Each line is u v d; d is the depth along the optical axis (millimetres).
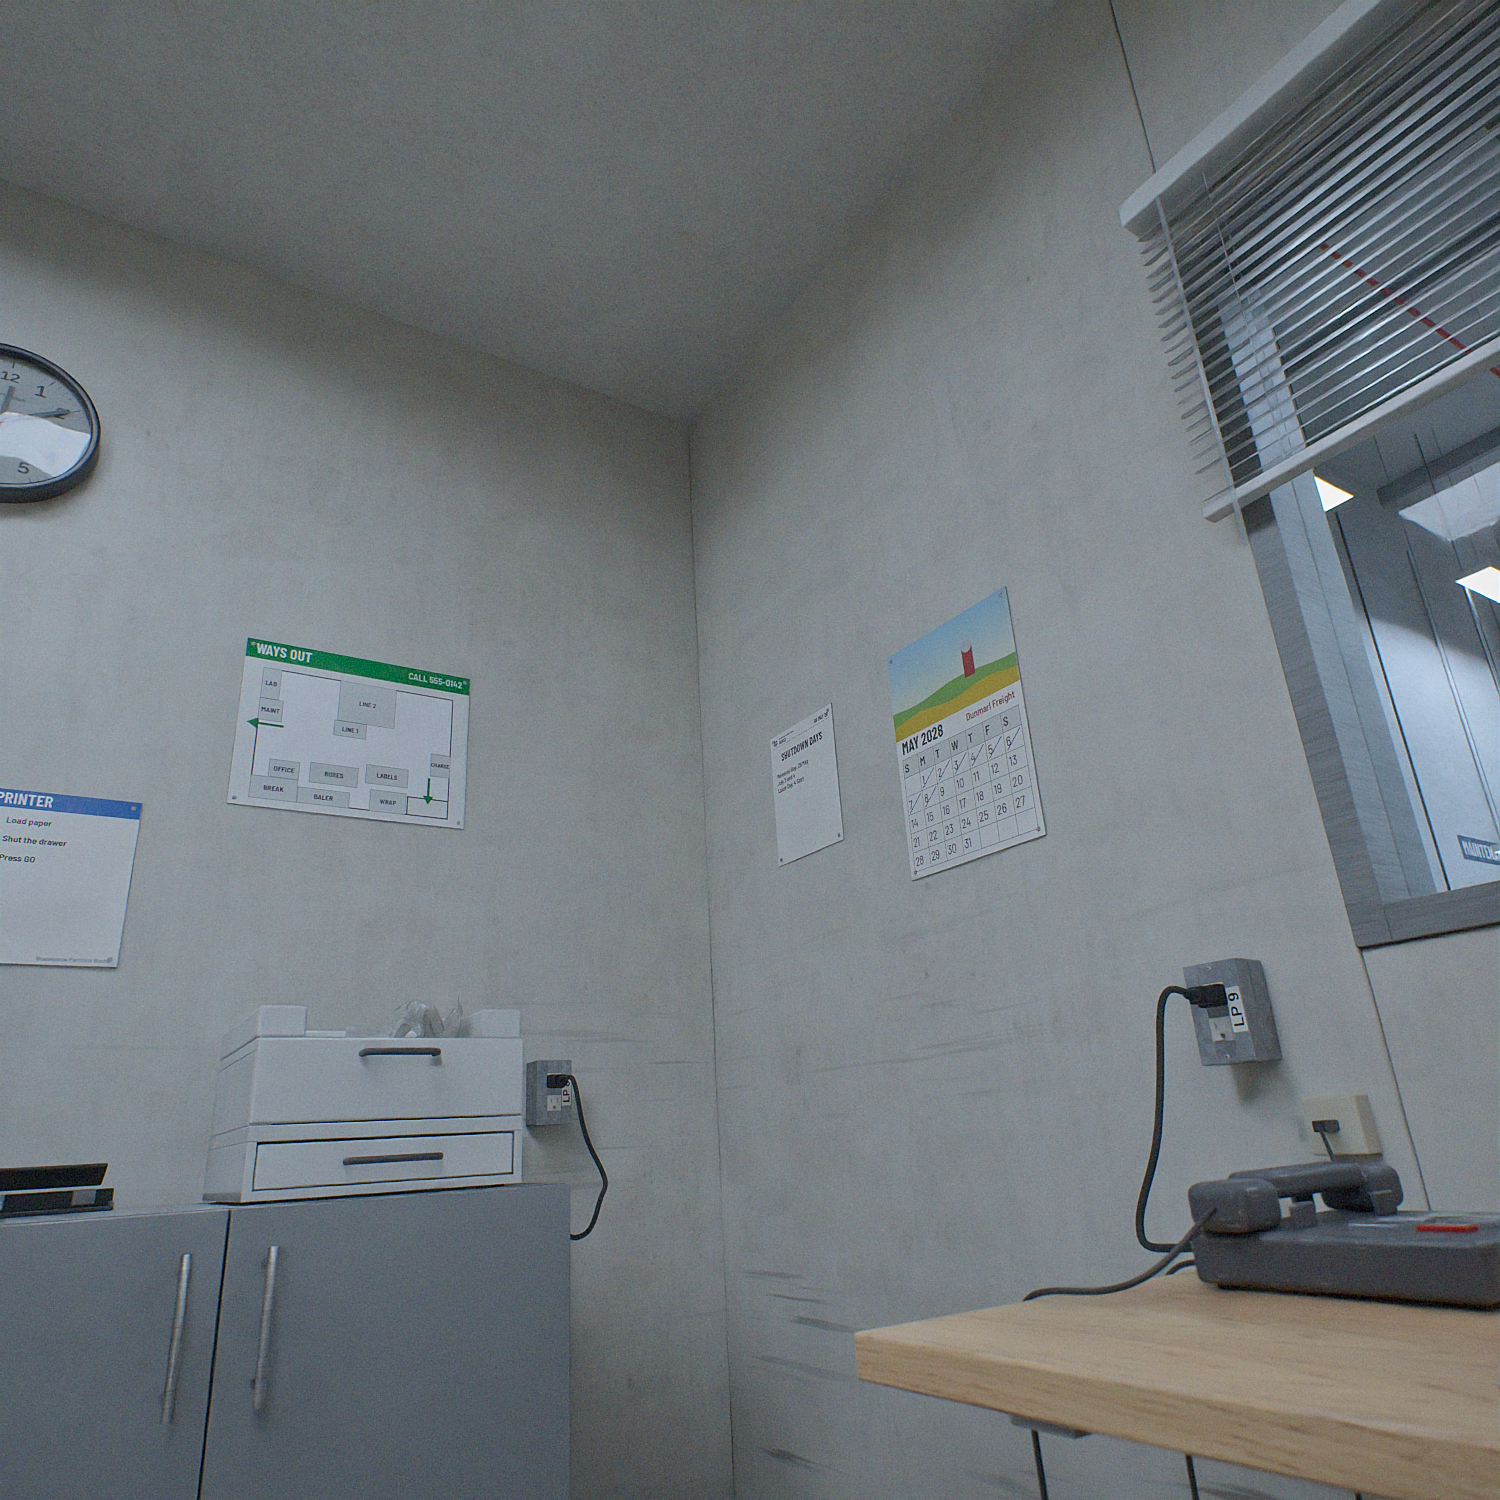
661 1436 1900
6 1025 1579
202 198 2066
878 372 2085
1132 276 1564
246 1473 1199
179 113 1899
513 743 2199
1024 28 1840
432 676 2144
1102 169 1649
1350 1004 1147
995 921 1605
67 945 1651
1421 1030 1083
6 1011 1585
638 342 2500
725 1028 2202
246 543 2028
